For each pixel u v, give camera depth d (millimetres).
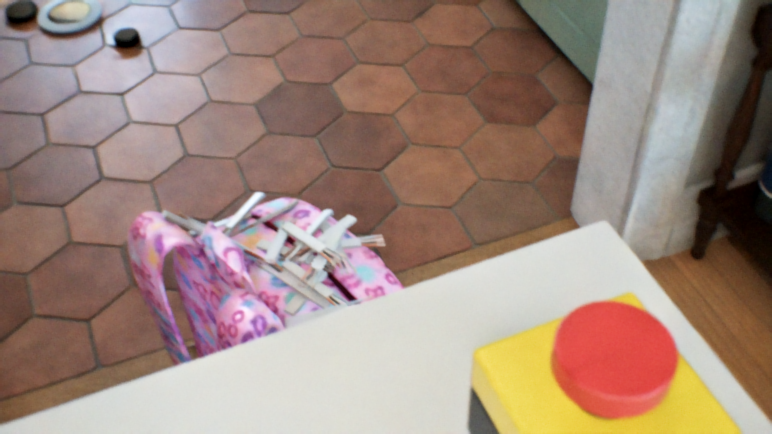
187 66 1908
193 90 1852
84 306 1471
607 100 1368
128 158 1714
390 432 365
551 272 421
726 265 1508
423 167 1684
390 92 1837
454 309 407
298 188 1651
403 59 1912
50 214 1616
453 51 1929
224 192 1647
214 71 1895
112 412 373
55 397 1352
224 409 373
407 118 1781
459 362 387
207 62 1917
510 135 1741
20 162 1713
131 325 1443
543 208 1606
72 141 1750
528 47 1934
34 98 1844
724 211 1407
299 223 1011
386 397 376
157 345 1415
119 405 375
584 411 308
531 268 423
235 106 1815
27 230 1590
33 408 1339
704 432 302
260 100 1830
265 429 366
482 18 2010
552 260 426
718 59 1229
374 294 956
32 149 1736
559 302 409
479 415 343
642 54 1246
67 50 1955
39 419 371
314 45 1952
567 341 298
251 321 831
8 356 1405
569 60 1900
